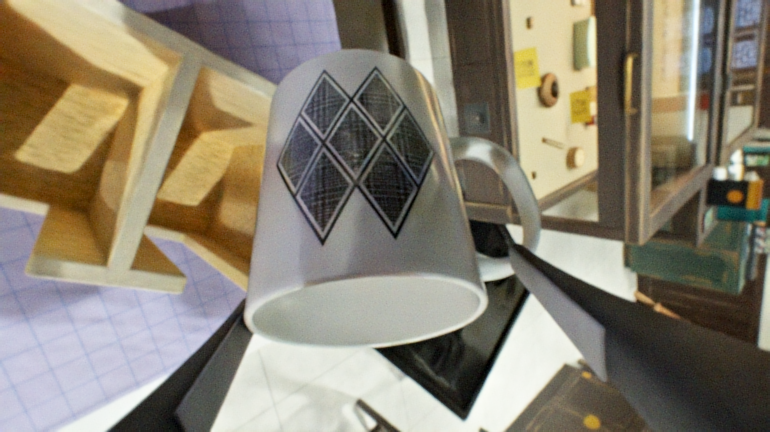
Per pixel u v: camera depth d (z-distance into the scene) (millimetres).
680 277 3346
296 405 1527
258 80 229
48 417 394
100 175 389
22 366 377
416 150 127
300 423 1548
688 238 2339
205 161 453
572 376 2928
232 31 470
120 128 369
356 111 130
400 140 127
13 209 362
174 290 211
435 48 1815
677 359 70
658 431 72
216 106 295
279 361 1459
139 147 227
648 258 3499
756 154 3033
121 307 425
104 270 190
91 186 387
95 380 417
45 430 394
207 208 460
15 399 377
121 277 195
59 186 371
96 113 384
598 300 94
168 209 433
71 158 375
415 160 124
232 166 456
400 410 1917
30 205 340
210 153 456
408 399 1947
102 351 418
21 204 336
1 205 328
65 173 373
